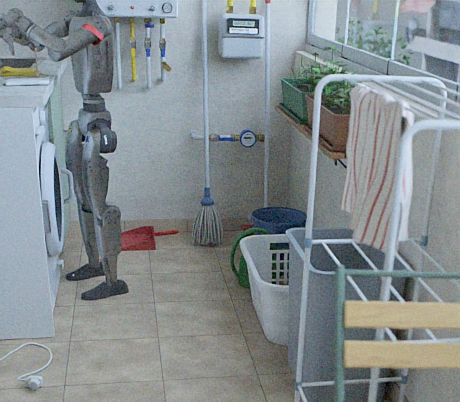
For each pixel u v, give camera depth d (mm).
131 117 3594
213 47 3511
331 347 2261
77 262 3457
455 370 1970
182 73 3542
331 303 2182
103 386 2457
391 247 1354
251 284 3003
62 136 3445
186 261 3528
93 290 3089
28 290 2652
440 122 1259
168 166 3745
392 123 1474
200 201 3865
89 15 2656
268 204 3731
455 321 1339
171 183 3790
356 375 2333
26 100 2345
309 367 2314
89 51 2688
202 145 3728
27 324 2713
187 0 3388
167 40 3456
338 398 1323
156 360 2635
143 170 3730
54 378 2489
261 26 3360
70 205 3742
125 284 3140
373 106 1568
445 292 2009
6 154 2413
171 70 3525
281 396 2452
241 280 3259
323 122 2589
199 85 3584
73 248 3624
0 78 2684
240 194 3889
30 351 2653
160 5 3112
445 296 2010
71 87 3473
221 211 3913
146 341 2764
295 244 2331
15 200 2490
